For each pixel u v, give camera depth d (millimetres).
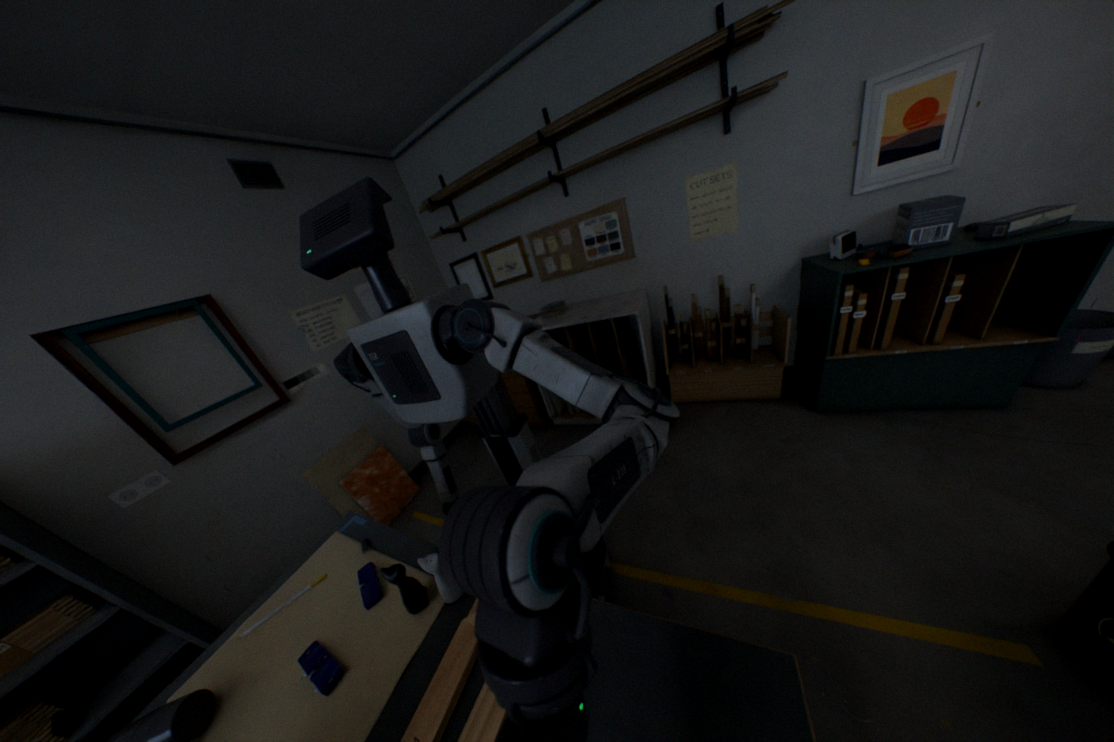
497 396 827
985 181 1133
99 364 965
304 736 339
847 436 1395
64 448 910
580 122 1599
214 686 431
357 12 1066
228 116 1297
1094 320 1115
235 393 1379
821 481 1244
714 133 1463
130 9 766
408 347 544
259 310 1489
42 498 860
